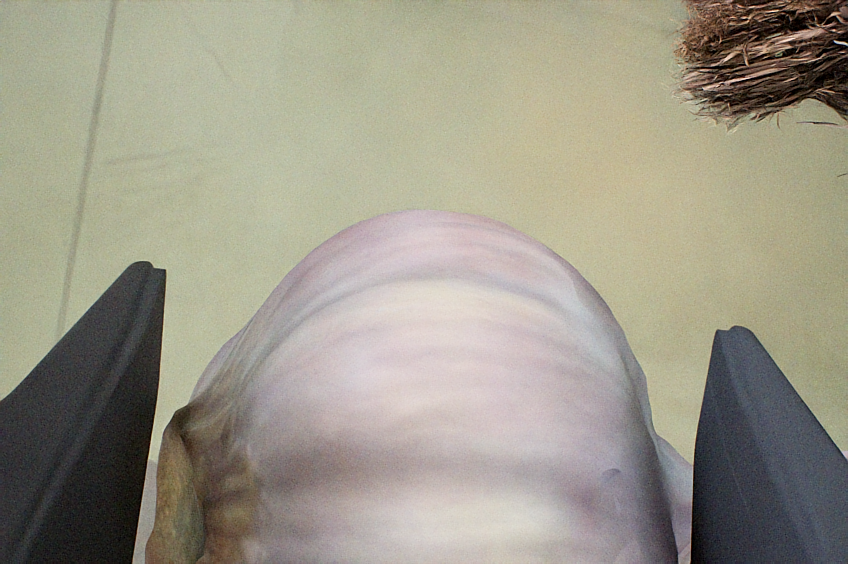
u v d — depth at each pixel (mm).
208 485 156
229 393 162
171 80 1218
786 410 153
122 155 1248
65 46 1220
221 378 167
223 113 1222
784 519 139
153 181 1253
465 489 145
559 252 1225
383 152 1215
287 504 148
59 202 1272
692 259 1212
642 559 153
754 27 165
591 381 153
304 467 147
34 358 1330
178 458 168
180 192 1253
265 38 1194
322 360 149
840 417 1243
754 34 165
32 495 128
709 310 1225
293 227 1250
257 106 1216
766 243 1198
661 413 1265
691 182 1188
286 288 164
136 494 162
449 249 160
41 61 1228
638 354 1248
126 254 1281
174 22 1200
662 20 1146
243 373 162
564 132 1188
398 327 149
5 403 140
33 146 1256
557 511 148
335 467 146
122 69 1221
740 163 1177
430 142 1207
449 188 1219
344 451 146
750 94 168
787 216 1188
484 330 150
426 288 154
